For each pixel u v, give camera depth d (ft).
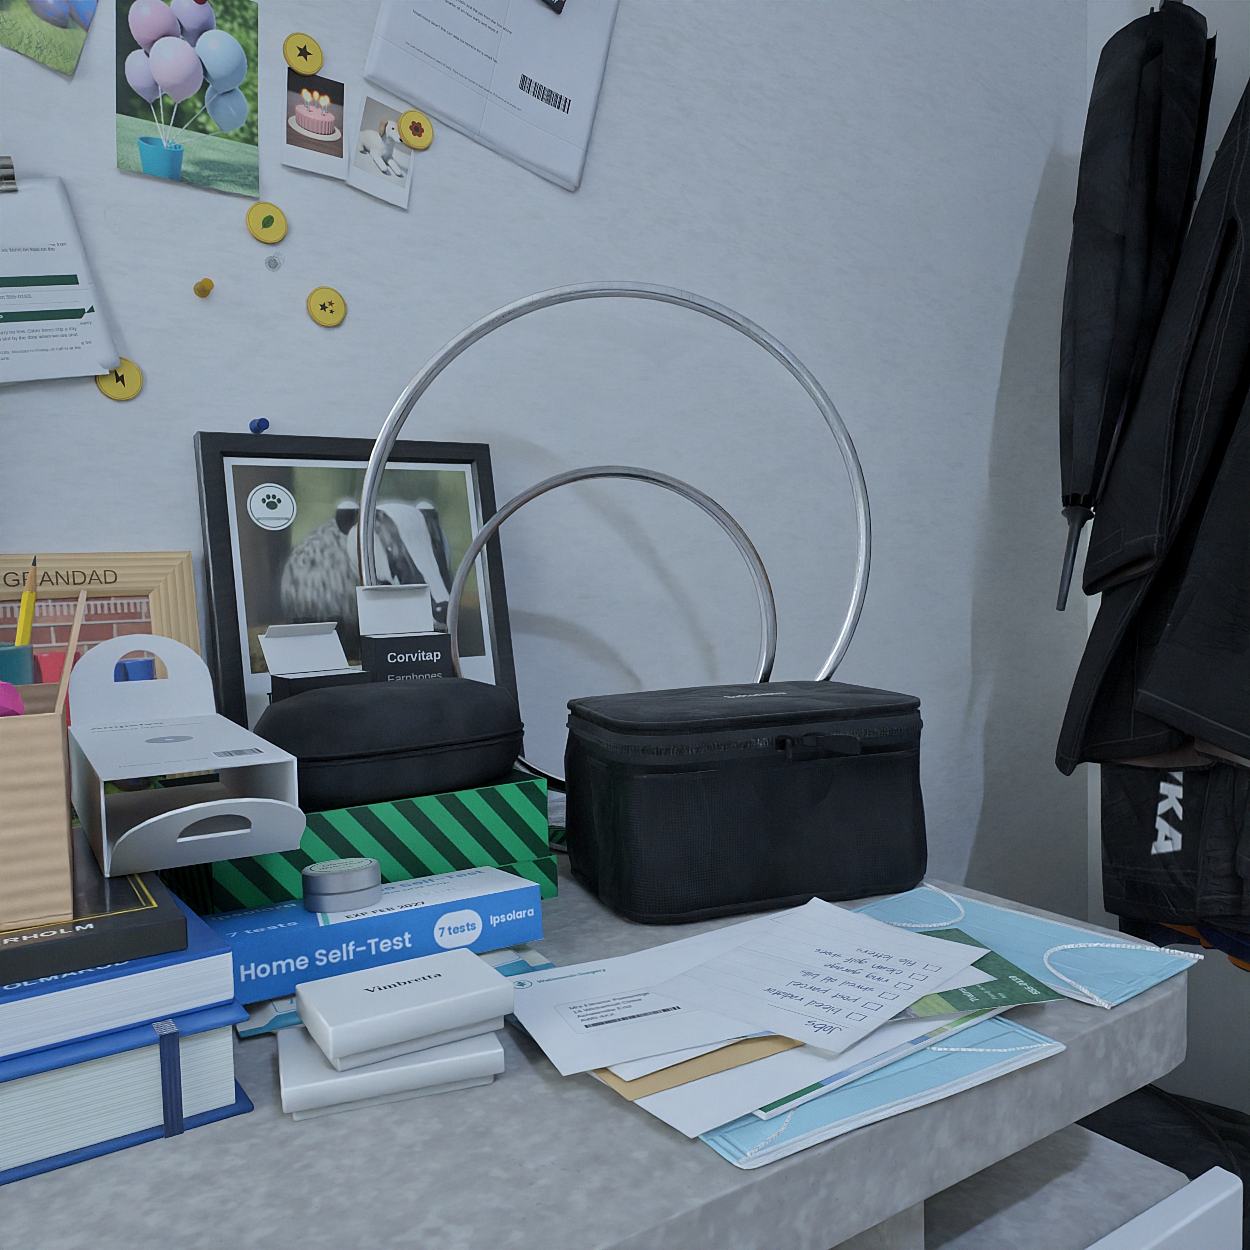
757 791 2.139
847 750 2.086
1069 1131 2.136
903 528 4.199
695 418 3.617
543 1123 1.378
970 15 4.315
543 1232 1.154
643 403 3.497
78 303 2.559
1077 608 4.850
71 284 2.551
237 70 2.760
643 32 3.448
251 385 2.808
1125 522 3.391
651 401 3.515
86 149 2.576
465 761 2.200
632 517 3.489
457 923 1.850
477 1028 1.519
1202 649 3.202
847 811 2.240
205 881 1.978
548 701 3.337
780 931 1.928
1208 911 3.266
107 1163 1.311
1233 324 3.320
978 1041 1.557
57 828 1.416
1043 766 4.750
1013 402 4.548
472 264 3.145
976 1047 1.539
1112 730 3.669
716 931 1.960
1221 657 3.177
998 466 4.508
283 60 2.824
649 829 2.097
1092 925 2.049
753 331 2.701
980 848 4.527
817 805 2.201
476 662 3.042
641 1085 1.417
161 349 2.684
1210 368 3.339
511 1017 1.688
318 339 2.901
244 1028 1.650
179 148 2.683
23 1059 1.303
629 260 3.448
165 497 2.701
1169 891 3.519
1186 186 3.773
